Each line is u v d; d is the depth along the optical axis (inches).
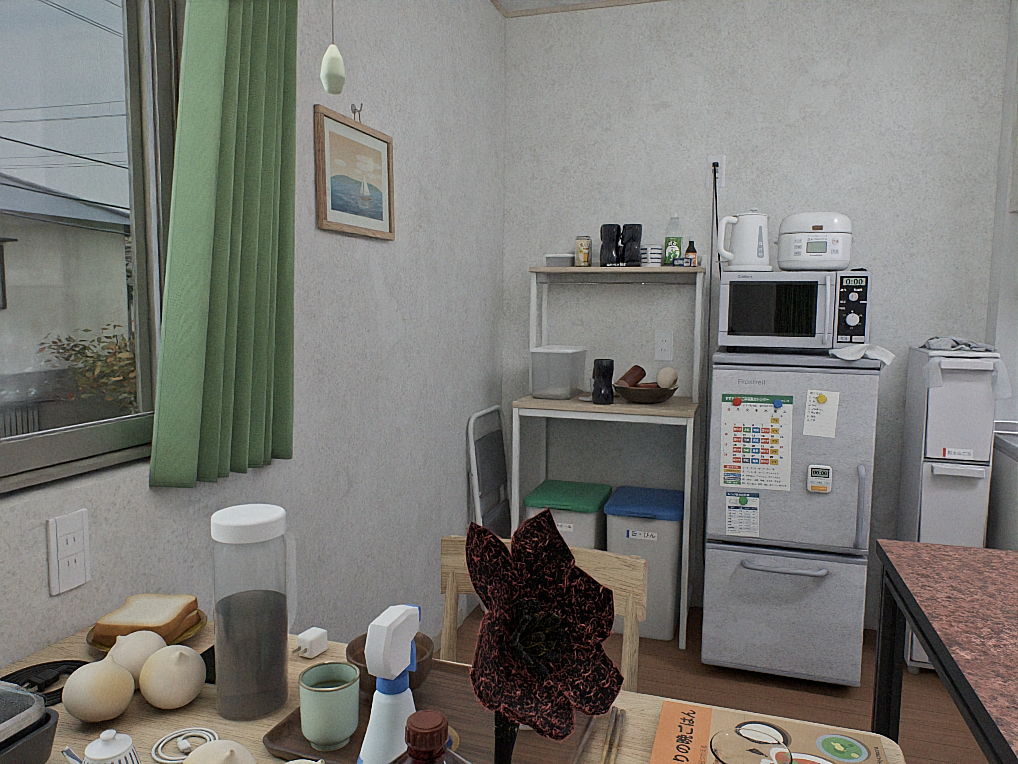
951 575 51.93
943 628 43.40
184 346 52.35
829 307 92.32
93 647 43.23
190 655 38.70
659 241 116.54
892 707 58.81
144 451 53.85
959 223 103.92
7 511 42.73
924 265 105.71
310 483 72.33
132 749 31.04
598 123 117.69
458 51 102.73
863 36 105.36
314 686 35.99
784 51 108.62
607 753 34.95
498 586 18.37
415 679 37.85
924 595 48.30
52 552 45.29
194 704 38.74
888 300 107.52
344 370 77.49
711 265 111.80
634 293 118.46
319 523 74.16
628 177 117.06
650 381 118.99
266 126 57.19
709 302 112.43
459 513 110.42
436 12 95.36
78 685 35.87
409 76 88.86
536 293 115.23
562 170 120.13
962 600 47.55
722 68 111.39
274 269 59.09
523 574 18.81
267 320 58.75
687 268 106.78
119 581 50.64
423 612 99.40
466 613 115.01
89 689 35.79
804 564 91.95
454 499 108.29
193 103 51.55
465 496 112.49
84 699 35.63
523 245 123.26
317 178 70.63
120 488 50.38
